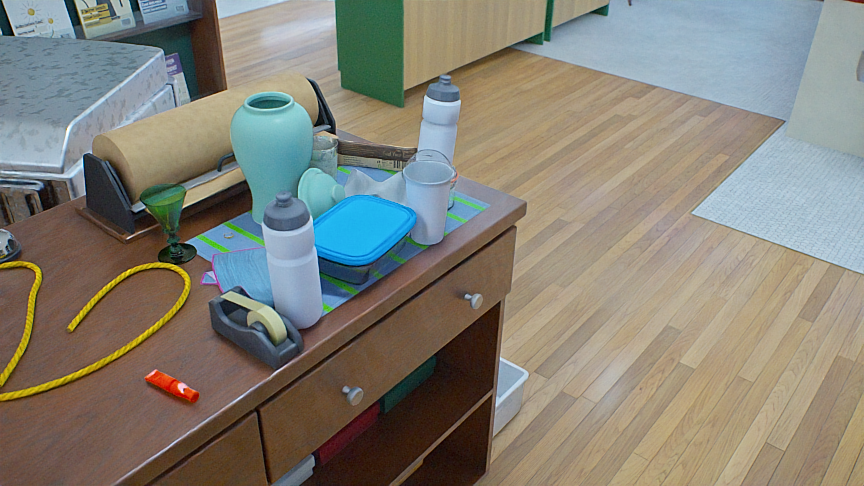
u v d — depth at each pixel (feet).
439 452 6.621
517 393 7.360
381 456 5.307
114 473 3.093
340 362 3.998
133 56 6.785
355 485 5.091
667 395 7.826
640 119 13.800
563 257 9.948
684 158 12.484
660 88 15.121
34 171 5.530
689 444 7.269
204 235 4.620
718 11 19.892
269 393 3.619
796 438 7.352
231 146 4.957
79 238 4.570
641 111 14.111
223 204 4.944
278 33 17.597
